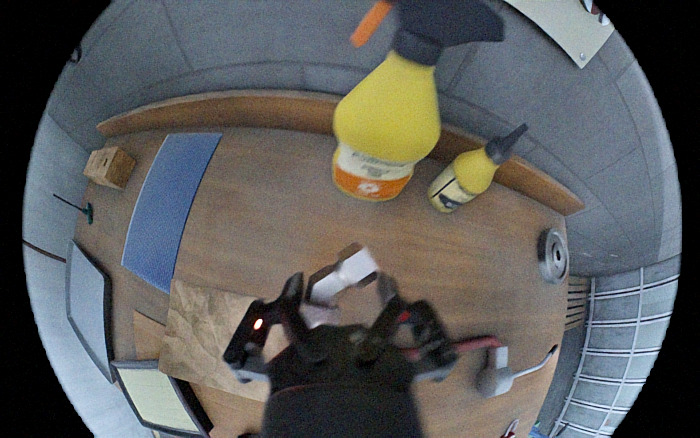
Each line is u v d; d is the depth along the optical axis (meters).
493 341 0.238
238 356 0.085
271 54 0.186
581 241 0.500
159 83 0.189
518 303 0.276
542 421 0.825
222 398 0.189
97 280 0.183
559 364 1.043
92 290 0.171
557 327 0.270
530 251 0.306
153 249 0.232
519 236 0.310
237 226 0.263
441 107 0.238
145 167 0.267
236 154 0.291
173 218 0.251
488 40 0.062
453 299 0.268
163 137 0.288
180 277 0.232
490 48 0.126
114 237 0.221
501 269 0.288
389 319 0.116
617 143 0.099
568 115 0.142
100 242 0.209
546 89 0.132
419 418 0.053
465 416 0.215
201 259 0.244
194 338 0.208
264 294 0.245
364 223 0.283
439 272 0.276
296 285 0.156
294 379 0.079
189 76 0.197
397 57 0.098
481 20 0.052
